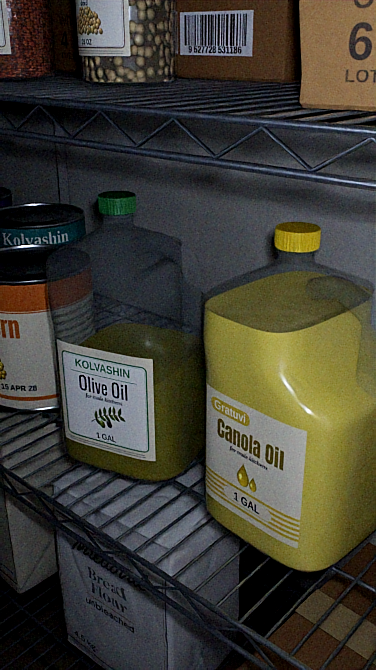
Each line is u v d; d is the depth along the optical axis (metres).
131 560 0.630
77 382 0.703
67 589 0.990
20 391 0.848
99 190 1.211
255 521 0.608
